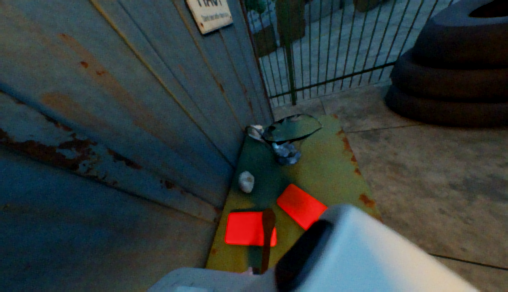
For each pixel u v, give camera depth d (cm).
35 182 12.4
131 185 18.7
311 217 26.7
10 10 11.9
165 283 10.2
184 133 28.8
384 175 107.7
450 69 93.6
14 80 11.8
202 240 31.0
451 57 89.5
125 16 19.7
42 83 13.1
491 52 76.6
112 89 18.1
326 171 33.4
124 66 19.6
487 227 72.1
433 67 100.9
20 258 11.4
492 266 64.8
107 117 17.4
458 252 70.6
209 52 40.0
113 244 16.9
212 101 39.3
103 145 16.5
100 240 15.9
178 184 26.4
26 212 11.8
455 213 79.8
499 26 72.1
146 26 23.1
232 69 54.0
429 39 98.1
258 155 47.4
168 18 27.5
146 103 22.0
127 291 17.8
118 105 18.6
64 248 13.5
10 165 11.4
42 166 12.8
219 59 45.1
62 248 13.4
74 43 15.3
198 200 30.1
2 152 11.1
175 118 27.0
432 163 100.3
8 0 11.9
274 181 37.6
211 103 38.8
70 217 14.0
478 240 70.6
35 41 13.0
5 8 11.7
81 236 14.6
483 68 83.9
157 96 23.9
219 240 32.6
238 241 29.3
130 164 18.8
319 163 35.7
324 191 30.4
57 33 14.2
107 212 16.6
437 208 84.1
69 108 14.6
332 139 39.2
